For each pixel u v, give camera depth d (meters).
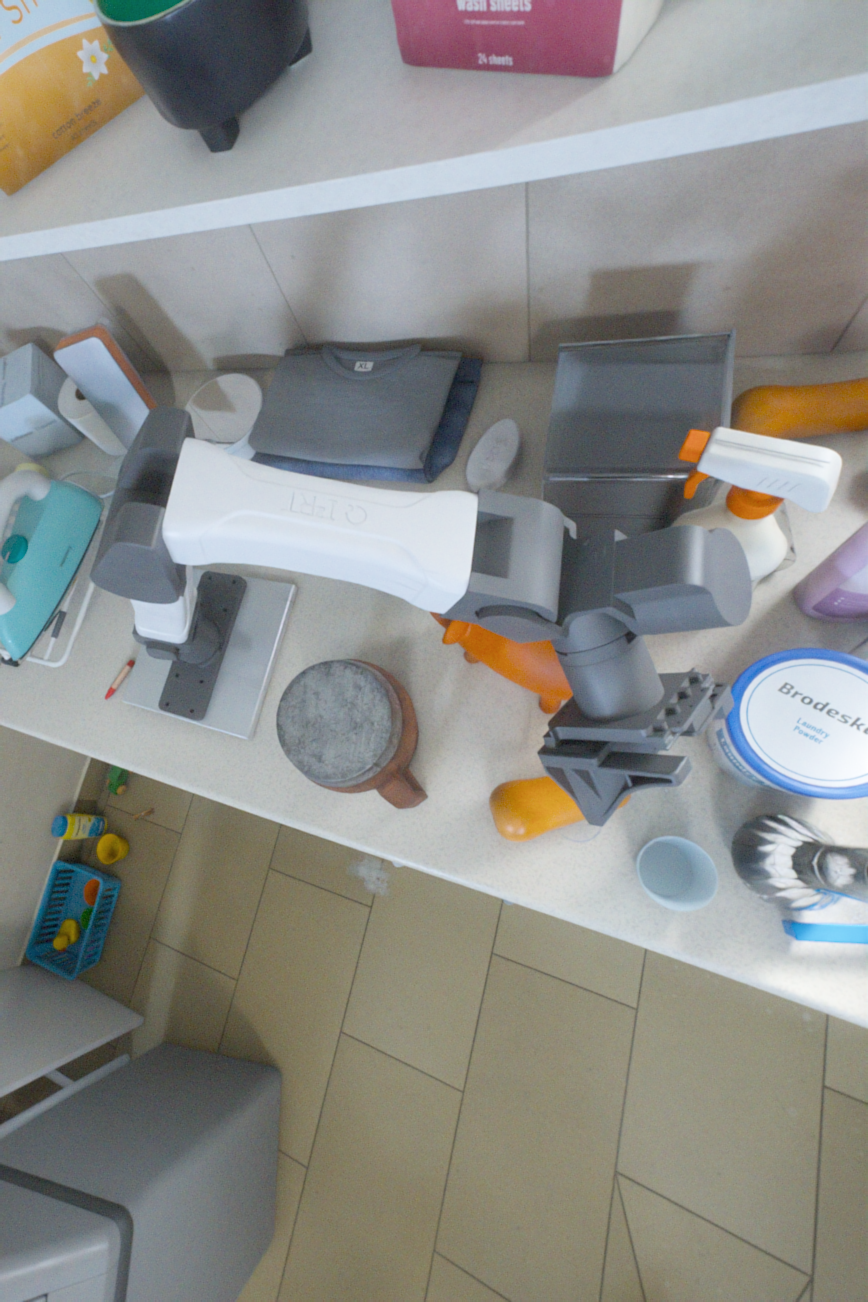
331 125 0.342
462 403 0.739
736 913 0.515
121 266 0.776
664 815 0.554
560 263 0.599
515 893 0.582
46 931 1.734
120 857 1.745
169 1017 1.587
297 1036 1.455
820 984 0.484
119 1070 1.383
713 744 0.536
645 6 0.263
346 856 1.537
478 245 0.604
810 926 0.477
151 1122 1.164
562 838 0.580
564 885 0.568
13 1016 1.441
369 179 0.322
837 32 0.242
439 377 0.712
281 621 0.751
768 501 0.416
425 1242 1.250
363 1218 1.301
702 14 0.268
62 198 0.429
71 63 0.400
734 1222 1.096
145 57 0.324
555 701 0.577
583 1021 1.254
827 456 0.376
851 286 0.546
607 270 0.592
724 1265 1.086
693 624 0.332
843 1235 1.046
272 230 0.656
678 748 0.565
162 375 0.989
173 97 0.342
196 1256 1.060
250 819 1.664
